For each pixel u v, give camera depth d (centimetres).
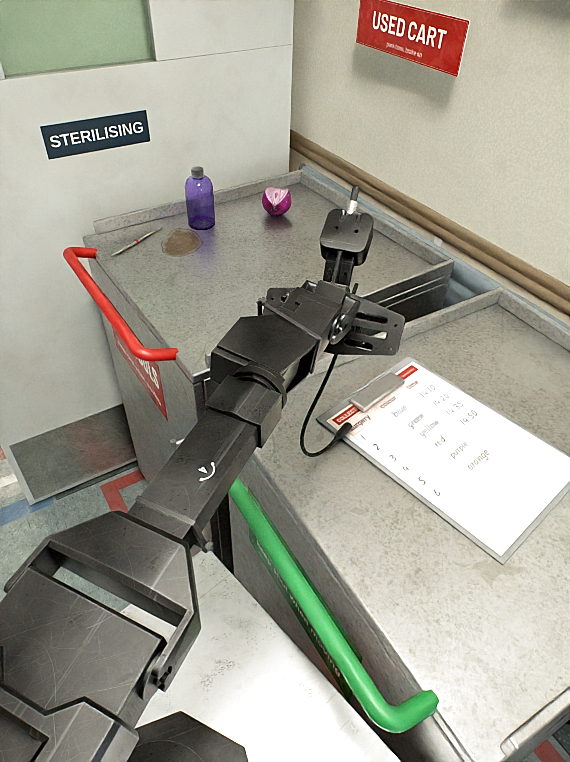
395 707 54.1
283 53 139.0
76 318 151.9
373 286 111.9
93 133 126.4
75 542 32.0
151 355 92.6
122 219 126.6
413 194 127.7
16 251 132.9
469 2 99.8
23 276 137.3
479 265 118.3
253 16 130.0
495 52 98.8
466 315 105.0
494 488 75.1
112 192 136.7
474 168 110.9
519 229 106.9
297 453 79.5
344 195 135.9
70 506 185.2
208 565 79.6
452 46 99.7
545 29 90.2
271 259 118.9
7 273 134.8
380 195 136.4
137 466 197.9
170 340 98.0
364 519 71.6
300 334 44.4
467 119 108.4
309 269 116.2
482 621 62.2
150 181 140.1
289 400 87.4
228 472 36.3
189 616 29.1
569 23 86.8
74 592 29.6
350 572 66.2
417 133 120.5
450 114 111.4
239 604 75.4
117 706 26.1
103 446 185.6
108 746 24.9
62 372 159.8
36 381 157.0
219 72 133.3
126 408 158.7
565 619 62.6
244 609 75.0
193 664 69.7
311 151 154.9
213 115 138.7
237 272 114.9
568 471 77.5
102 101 123.6
